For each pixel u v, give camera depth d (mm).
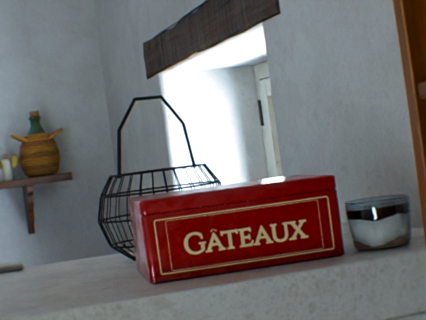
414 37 1033
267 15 2133
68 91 4039
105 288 1244
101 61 4075
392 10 1584
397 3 1037
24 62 3995
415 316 1205
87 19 4064
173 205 1230
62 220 4025
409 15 1032
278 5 2064
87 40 4062
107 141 4077
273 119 3144
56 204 4019
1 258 3958
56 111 4026
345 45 1779
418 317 1205
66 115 4036
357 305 1183
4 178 3848
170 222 1229
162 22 3026
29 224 3956
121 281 1299
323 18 1856
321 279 1172
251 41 2499
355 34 1732
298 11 1970
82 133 4051
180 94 3181
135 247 1366
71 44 4045
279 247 1251
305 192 1258
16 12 3989
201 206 1235
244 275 1200
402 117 1605
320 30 1878
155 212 1226
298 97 2035
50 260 4009
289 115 2098
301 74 2002
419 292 1205
